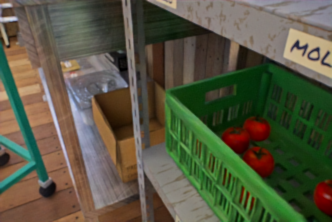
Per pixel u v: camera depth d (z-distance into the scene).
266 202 0.362
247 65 0.927
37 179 1.270
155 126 1.166
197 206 0.539
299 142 0.655
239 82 0.658
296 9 0.204
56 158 1.385
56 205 1.150
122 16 0.626
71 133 0.662
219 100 0.657
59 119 0.629
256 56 0.879
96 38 0.624
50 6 0.549
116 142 0.821
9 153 1.421
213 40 1.062
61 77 0.582
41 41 0.529
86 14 0.588
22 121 0.962
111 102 1.084
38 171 1.099
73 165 0.712
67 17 0.574
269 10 0.207
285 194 0.545
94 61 1.717
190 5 0.300
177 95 0.588
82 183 0.757
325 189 0.497
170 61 1.443
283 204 0.337
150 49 1.644
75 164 0.713
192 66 1.256
